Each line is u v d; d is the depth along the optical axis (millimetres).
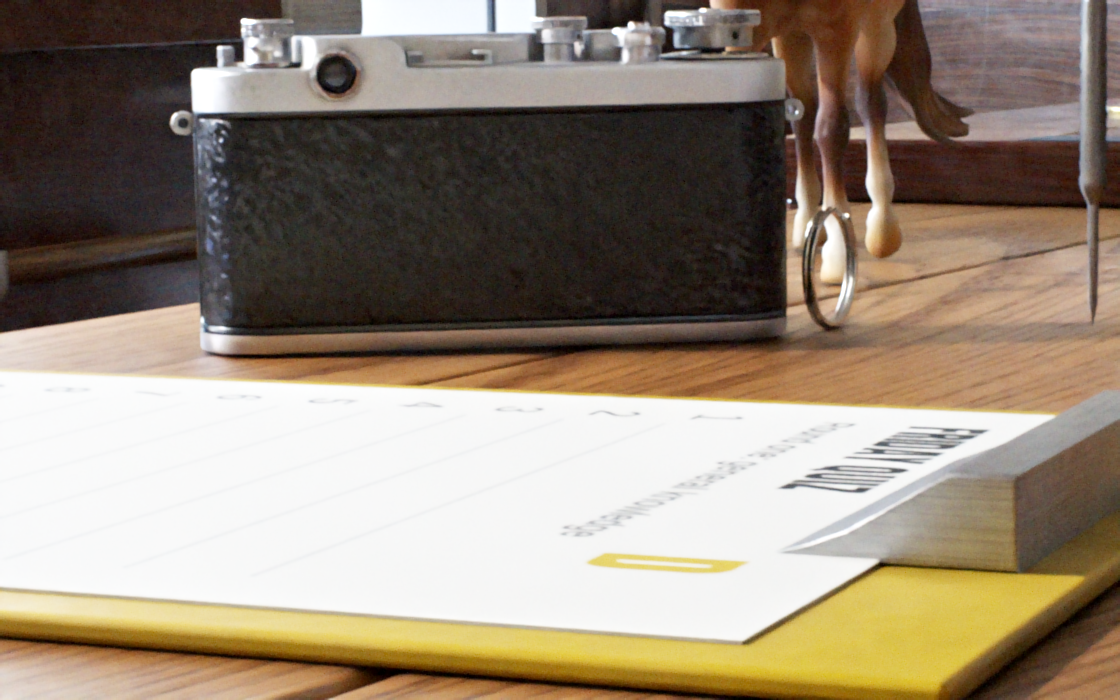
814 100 971
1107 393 508
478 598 414
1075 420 478
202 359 724
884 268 916
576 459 532
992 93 3465
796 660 378
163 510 488
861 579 427
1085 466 461
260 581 429
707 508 481
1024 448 451
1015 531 429
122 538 464
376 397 615
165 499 498
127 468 530
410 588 422
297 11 2600
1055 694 376
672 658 380
